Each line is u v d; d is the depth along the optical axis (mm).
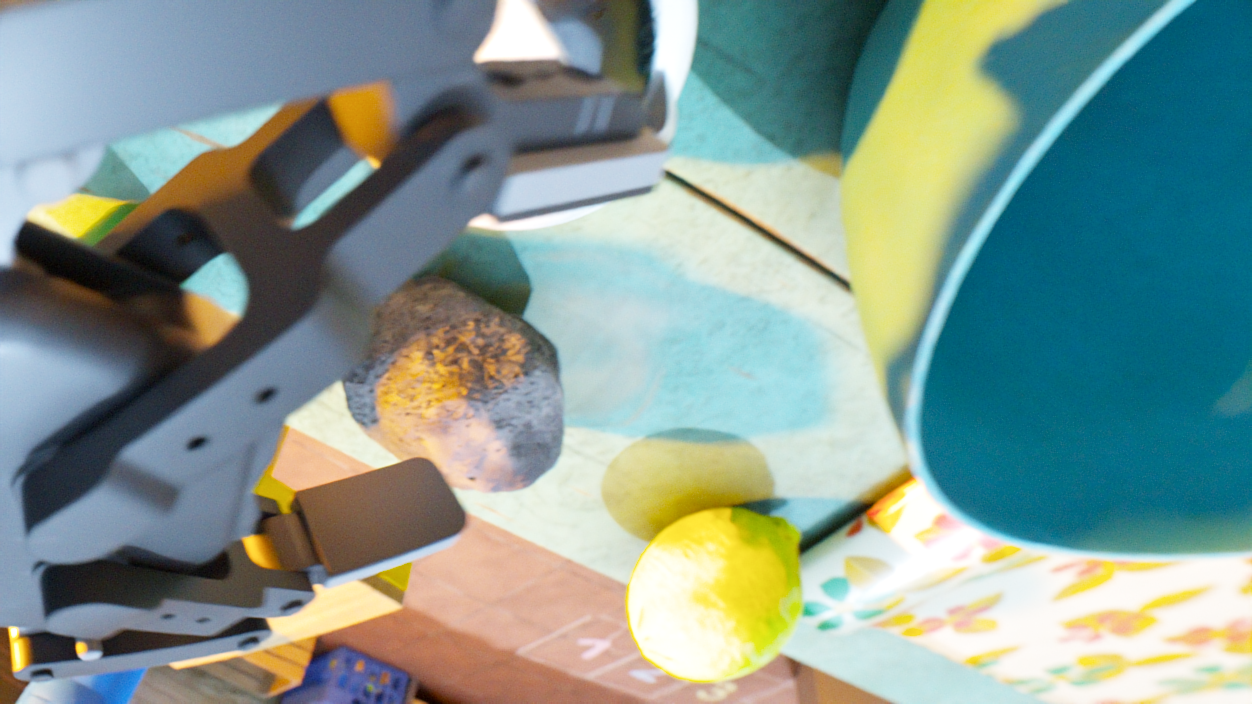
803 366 141
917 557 101
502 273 218
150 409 60
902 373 56
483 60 65
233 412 58
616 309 191
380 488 117
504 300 222
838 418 134
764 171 132
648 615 173
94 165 56
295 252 58
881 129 66
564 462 236
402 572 407
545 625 1184
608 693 1149
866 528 124
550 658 1227
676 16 105
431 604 1397
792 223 130
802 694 647
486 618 1300
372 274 57
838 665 154
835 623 132
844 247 118
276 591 99
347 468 1318
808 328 136
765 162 131
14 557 80
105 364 61
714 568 153
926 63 52
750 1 116
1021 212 62
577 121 56
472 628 1352
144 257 83
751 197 139
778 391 152
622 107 56
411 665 1607
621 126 58
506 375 176
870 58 75
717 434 177
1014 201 64
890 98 63
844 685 521
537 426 175
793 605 123
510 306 222
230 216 69
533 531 265
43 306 59
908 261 55
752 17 117
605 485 226
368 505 114
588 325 202
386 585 397
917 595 101
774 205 133
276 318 55
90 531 63
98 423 65
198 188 76
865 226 72
